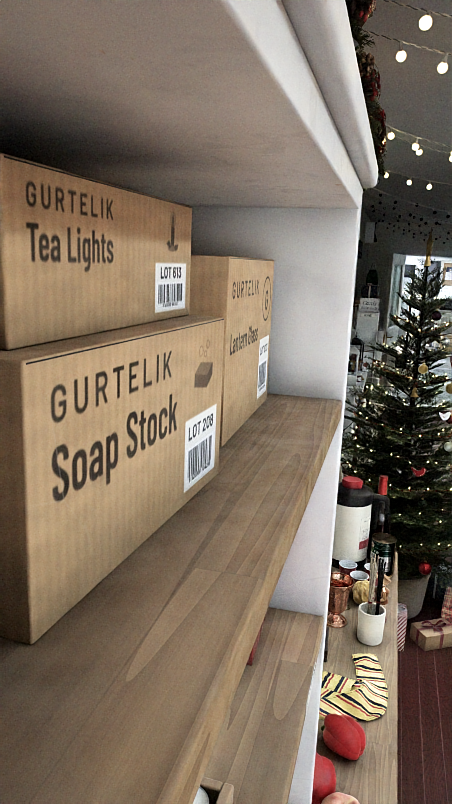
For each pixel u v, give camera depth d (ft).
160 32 0.556
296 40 0.770
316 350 2.317
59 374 0.783
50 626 0.827
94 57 0.633
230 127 0.937
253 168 1.334
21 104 0.845
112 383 0.918
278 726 1.913
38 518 0.773
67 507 0.836
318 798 3.799
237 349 1.738
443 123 8.593
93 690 0.715
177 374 1.153
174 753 0.628
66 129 1.001
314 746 2.669
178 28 0.545
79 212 0.899
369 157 1.704
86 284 0.939
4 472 0.748
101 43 0.591
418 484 10.564
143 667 0.758
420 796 7.456
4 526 0.765
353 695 4.747
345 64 0.927
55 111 0.879
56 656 0.773
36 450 0.754
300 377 2.354
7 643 0.794
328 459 2.391
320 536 2.464
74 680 0.730
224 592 0.938
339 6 0.775
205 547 1.083
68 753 0.623
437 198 17.585
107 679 0.734
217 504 1.276
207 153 1.171
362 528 6.815
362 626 5.543
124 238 1.044
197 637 0.823
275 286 2.308
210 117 0.877
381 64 6.209
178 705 0.696
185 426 1.221
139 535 1.068
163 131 0.986
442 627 10.528
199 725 0.670
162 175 1.504
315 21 0.735
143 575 0.978
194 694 0.715
